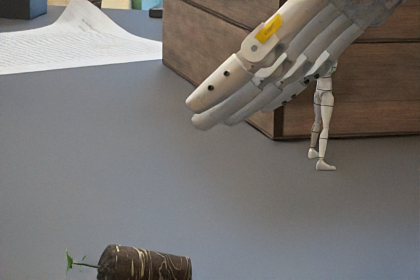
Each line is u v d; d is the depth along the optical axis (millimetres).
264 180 761
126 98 1003
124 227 656
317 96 799
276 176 771
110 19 1365
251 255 616
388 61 877
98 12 1365
